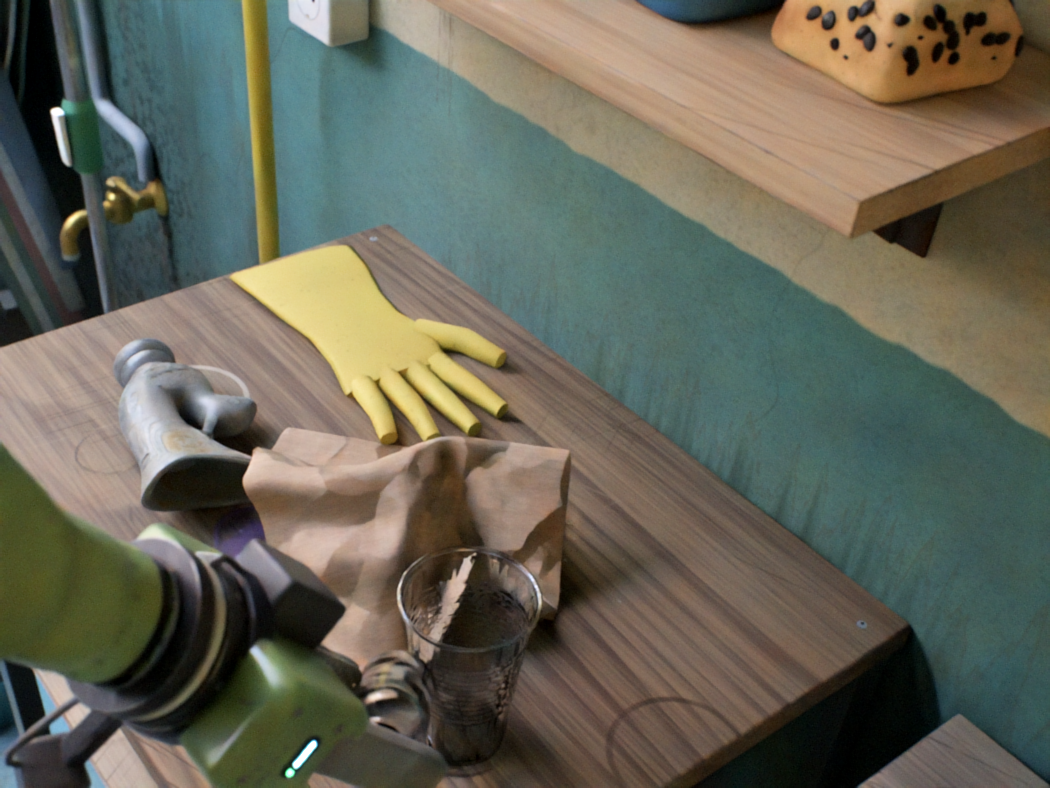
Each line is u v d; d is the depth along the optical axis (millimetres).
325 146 1239
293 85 1246
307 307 1061
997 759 759
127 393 909
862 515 834
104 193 1824
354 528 809
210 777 426
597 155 915
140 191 1633
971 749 764
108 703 425
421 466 811
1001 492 736
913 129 544
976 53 561
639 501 911
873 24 551
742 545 881
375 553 795
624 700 773
